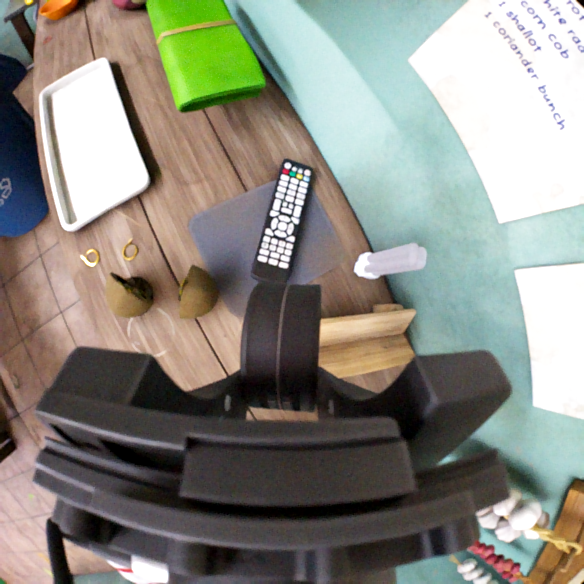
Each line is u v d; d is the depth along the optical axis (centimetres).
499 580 33.6
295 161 39.3
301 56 31.5
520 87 11.4
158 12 24.1
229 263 37.9
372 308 43.8
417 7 13.5
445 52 15.0
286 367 11.2
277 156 40.2
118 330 33.8
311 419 40.9
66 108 30.1
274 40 33.4
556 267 16.4
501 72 12.0
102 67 31.4
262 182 39.5
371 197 38.1
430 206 28.9
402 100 23.4
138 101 34.2
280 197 38.0
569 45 5.2
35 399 89.5
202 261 37.2
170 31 25.0
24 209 75.6
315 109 37.2
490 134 16.8
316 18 23.8
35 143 66.0
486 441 35.0
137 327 34.6
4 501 71.7
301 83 35.8
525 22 6.8
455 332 34.5
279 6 26.5
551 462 20.9
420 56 17.4
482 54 12.2
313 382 11.1
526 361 23.6
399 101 23.8
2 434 77.1
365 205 40.4
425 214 30.3
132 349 34.3
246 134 38.9
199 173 37.1
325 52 27.4
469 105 16.8
